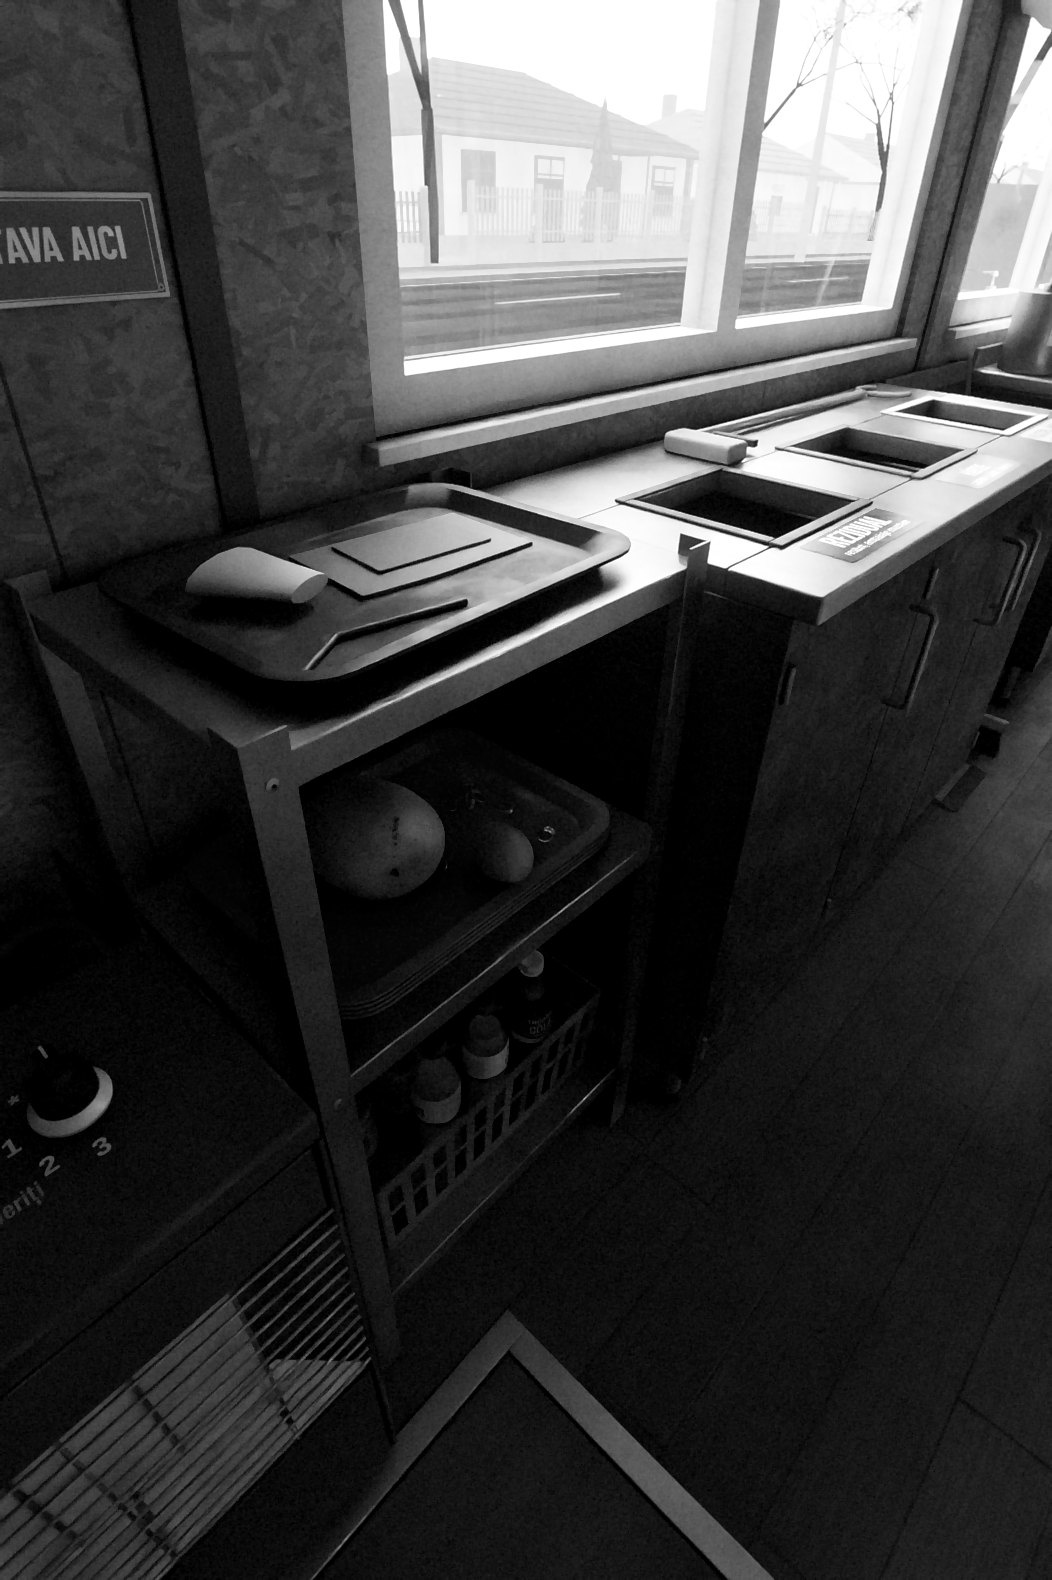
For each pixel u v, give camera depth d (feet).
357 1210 2.640
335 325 2.670
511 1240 3.841
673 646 2.828
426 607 2.224
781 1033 4.846
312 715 1.773
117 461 2.346
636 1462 3.147
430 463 3.205
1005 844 6.343
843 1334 3.535
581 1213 3.953
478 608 2.080
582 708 3.379
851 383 5.661
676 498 3.448
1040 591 7.338
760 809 3.075
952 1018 4.958
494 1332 3.514
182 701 1.810
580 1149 4.224
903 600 3.352
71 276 2.061
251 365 2.520
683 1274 3.731
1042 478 4.007
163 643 2.041
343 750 1.772
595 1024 4.874
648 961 3.794
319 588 2.225
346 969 2.540
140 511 2.453
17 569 2.266
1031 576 5.286
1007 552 4.457
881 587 3.071
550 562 2.521
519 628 2.154
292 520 2.616
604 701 3.275
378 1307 3.079
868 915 5.673
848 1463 3.156
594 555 2.560
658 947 3.700
